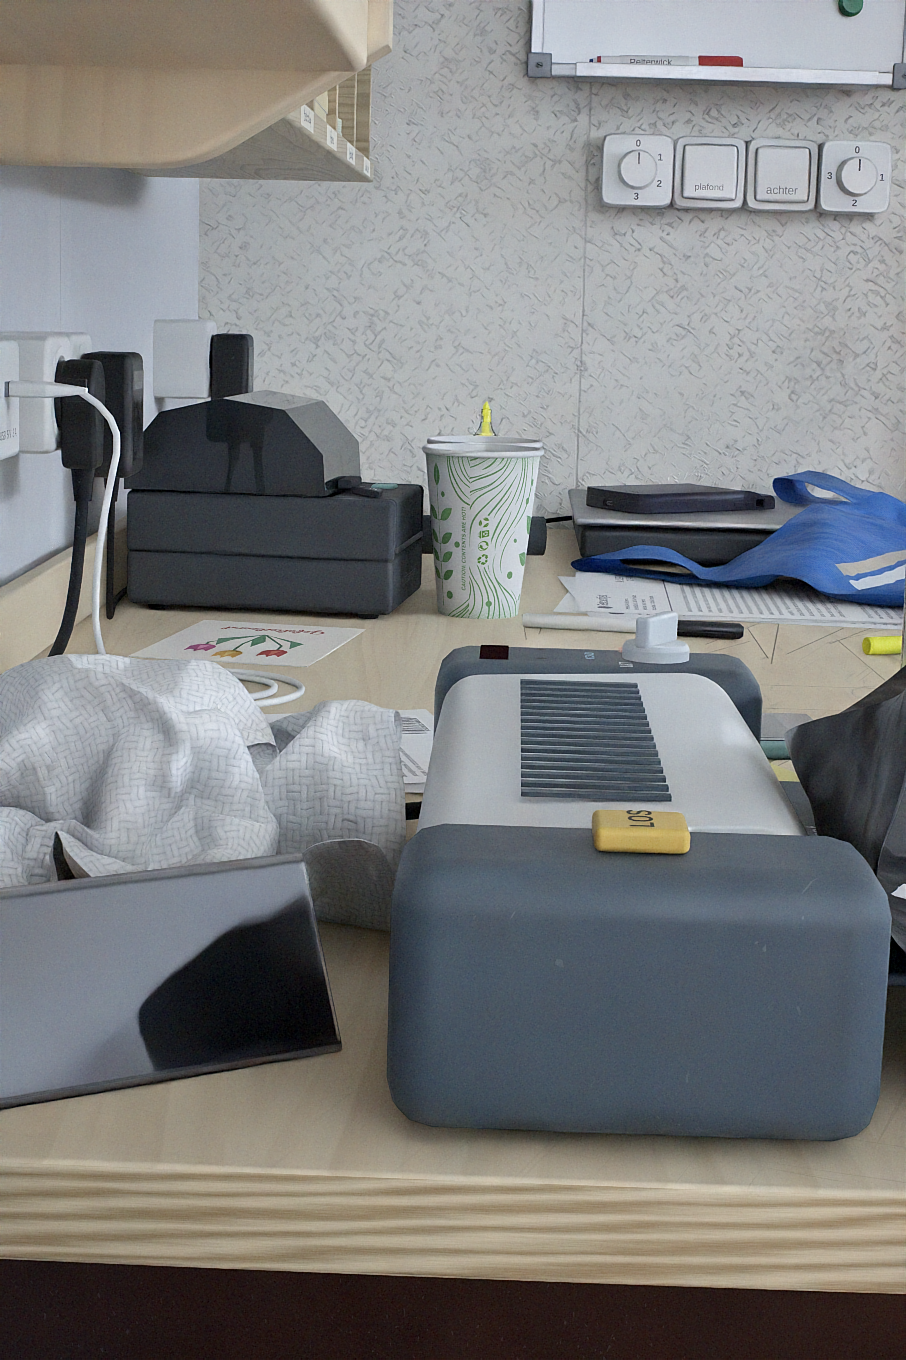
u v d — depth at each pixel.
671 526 1.750
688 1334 1.007
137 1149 0.553
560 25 1.962
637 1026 0.546
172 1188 0.544
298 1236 0.545
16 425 1.153
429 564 1.740
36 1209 0.546
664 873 0.546
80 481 1.215
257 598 1.443
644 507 1.792
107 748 0.731
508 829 0.581
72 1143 0.555
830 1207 0.540
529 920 0.542
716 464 2.037
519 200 2.001
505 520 1.446
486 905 0.543
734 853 0.563
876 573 1.648
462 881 0.545
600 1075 0.548
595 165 1.994
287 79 0.446
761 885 0.544
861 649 1.379
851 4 1.934
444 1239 0.544
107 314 1.579
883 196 1.959
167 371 1.787
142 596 1.453
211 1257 0.547
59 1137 0.559
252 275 2.019
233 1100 0.588
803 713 1.161
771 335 2.015
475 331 2.022
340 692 1.183
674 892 0.543
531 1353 1.011
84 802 0.733
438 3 1.973
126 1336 1.015
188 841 0.720
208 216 2.011
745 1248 0.543
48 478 1.397
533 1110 0.551
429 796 0.664
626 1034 0.546
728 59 1.921
